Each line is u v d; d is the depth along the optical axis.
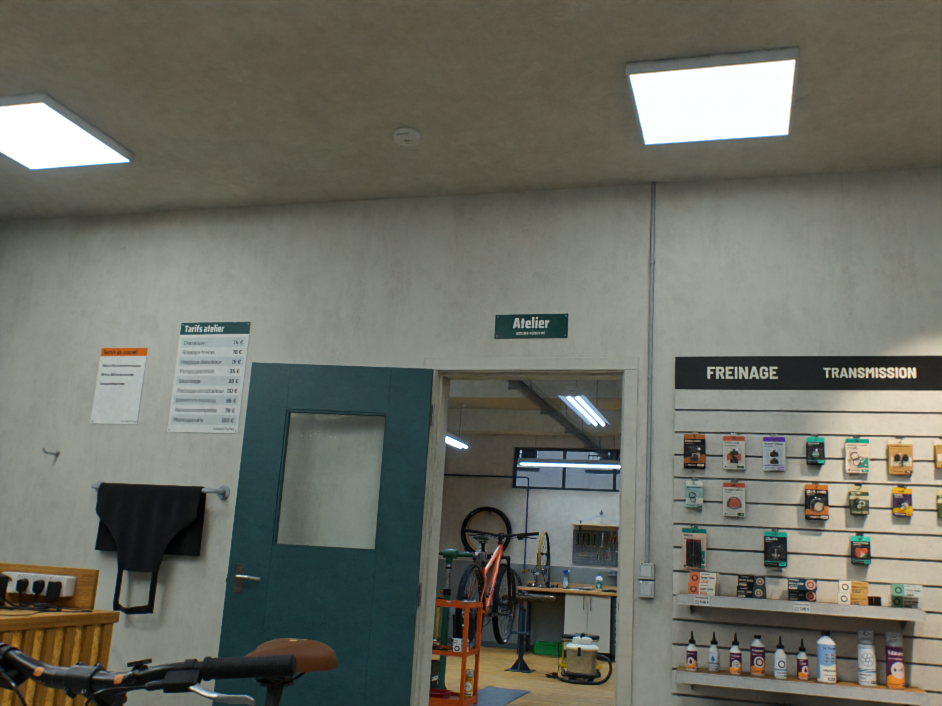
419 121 3.860
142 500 4.597
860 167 4.045
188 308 4.910
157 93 3.752
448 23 3.137
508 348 4.356
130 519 4.596
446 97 3.644
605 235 4.351
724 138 3.758
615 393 8.456
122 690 1.302
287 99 3.738
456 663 10.409
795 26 3.036
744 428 3.941
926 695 3.352
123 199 4.956
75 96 3.820
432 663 7.226
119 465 4.804
